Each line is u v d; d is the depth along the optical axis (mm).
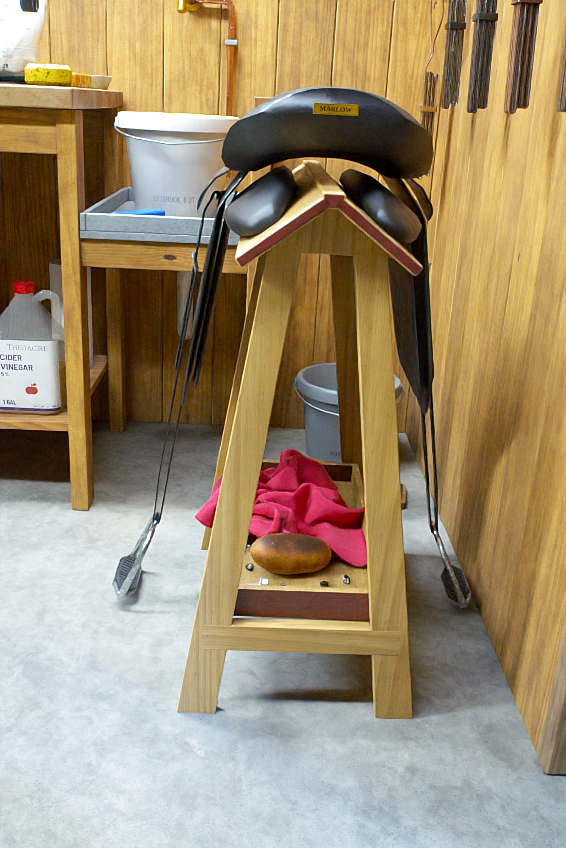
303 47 2080
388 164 1099
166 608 1558
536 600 1277
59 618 1509
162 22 2053
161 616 1533
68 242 1684
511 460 1433
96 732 1243
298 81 2109
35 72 1583
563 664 1154
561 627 1169
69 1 2032
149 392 2403
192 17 2049
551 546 1224
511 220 1489
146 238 1684
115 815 1100
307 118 1009
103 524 1848
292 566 1324
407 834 1095
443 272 2032
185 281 2183
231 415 1658
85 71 2091
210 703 1288
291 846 1068
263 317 1068
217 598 1219
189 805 1123
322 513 1479
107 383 2392
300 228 1028
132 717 1278
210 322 1394
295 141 1032
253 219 1050
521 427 1387
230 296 2306
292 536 1347
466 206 1825
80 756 1196
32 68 1582
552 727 1183
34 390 1854
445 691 1374
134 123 1775
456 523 1802
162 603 1572
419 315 1340
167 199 1837
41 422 1845
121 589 1531
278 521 1390
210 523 1503
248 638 1245
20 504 1916
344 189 1387
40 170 2176
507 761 1230
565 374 1197
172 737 1242
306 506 1502
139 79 2099
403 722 1299
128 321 2327
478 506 1632
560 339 1222
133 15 2045
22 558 1696
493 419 1554
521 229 1429
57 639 1451
